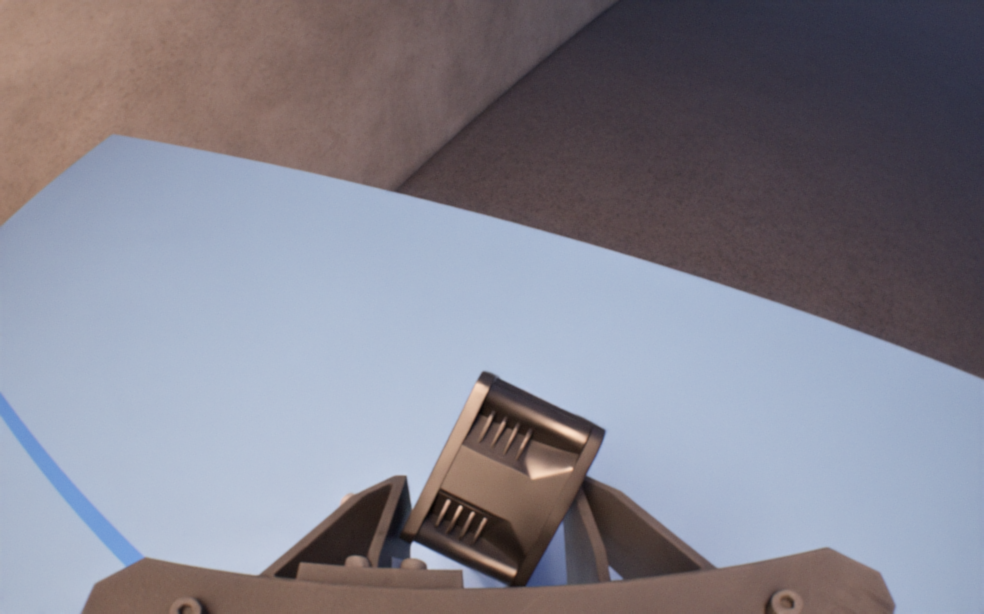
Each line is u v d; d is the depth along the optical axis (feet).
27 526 0.888
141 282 1.416
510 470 0.367
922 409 0.990
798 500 0.899
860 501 0.874
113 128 2.679
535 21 7.286
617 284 1.308
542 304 1.276
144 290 1.392
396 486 0.419
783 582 0.204
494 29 6.356
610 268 1.346
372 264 1.399
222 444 1.053
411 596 0.214
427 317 1.266
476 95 6.530
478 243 1.431
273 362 1.197
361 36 4.381
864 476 0.908
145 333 1.278
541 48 7.766
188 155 1.909
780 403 1.050
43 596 0.782
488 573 0.363
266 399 1.128
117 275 1.448
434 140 6.035
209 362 1.204
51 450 1.031
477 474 0.368
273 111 3.839
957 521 0.793
